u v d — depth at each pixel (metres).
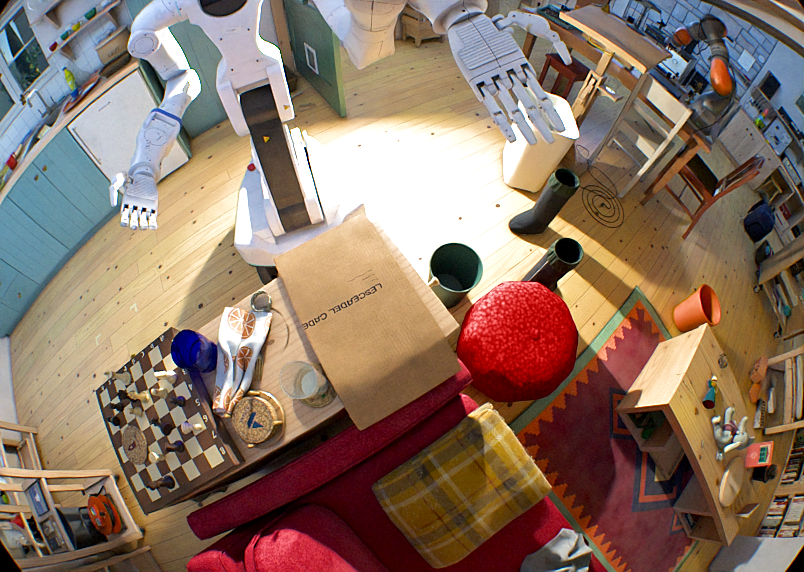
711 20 0.632
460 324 1.383
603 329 1.389
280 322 0.643
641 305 1.453
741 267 1.661
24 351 1.038
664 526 0.900
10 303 0.936
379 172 1.714
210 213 1.568
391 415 0.670
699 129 1.074
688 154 1.233
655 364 1.216
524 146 1.407
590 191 1.766
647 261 1.585
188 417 0.494
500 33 0.270
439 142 1.841
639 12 2.522
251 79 0.683
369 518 0.700
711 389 0.839
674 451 1.088
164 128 0.509
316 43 1.575
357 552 0.529
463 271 1.380
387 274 0.694
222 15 0.462
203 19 0.438
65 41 0.546
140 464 0.425
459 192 1.682
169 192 1.631
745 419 0.637
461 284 1.449
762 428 1.005
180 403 0.490
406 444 0.804
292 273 0.686
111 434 0.441
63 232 1.187
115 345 1.210
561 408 1.229
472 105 2.037
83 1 0.495
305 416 0.568
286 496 0.574
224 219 1.554
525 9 1.521
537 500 0.642
